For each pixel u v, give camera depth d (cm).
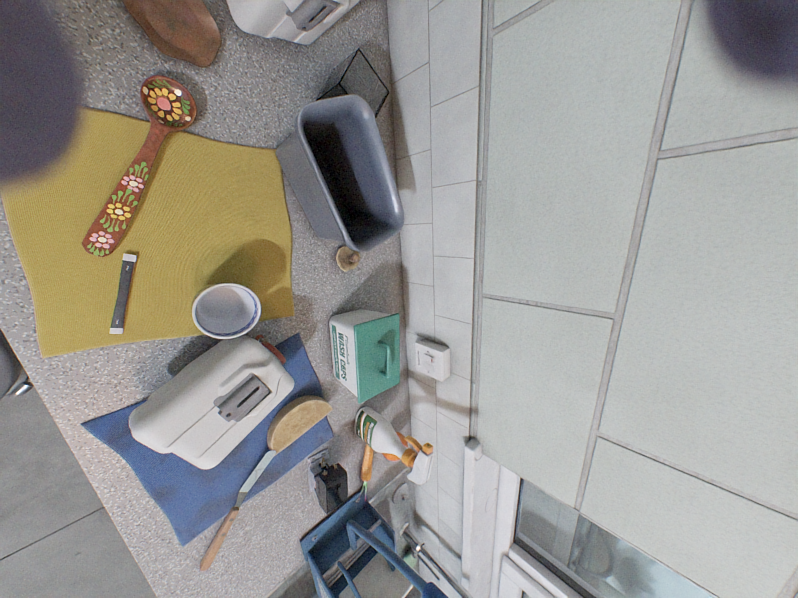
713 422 35.5
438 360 63.9
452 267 58.0
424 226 60.5
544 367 49.9
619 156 35.2
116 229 33.0
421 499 93.1
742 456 34.4
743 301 31.0
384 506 89.0
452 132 50.0
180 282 39.0
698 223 31.9
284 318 50.7
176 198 37.0
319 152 48.9
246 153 41.5
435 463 81.6
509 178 45.6
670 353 36.7
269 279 47.4
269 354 42.0
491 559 92.3
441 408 72.9
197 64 35.3
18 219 28.6
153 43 32.2
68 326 32.5
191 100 35.1
